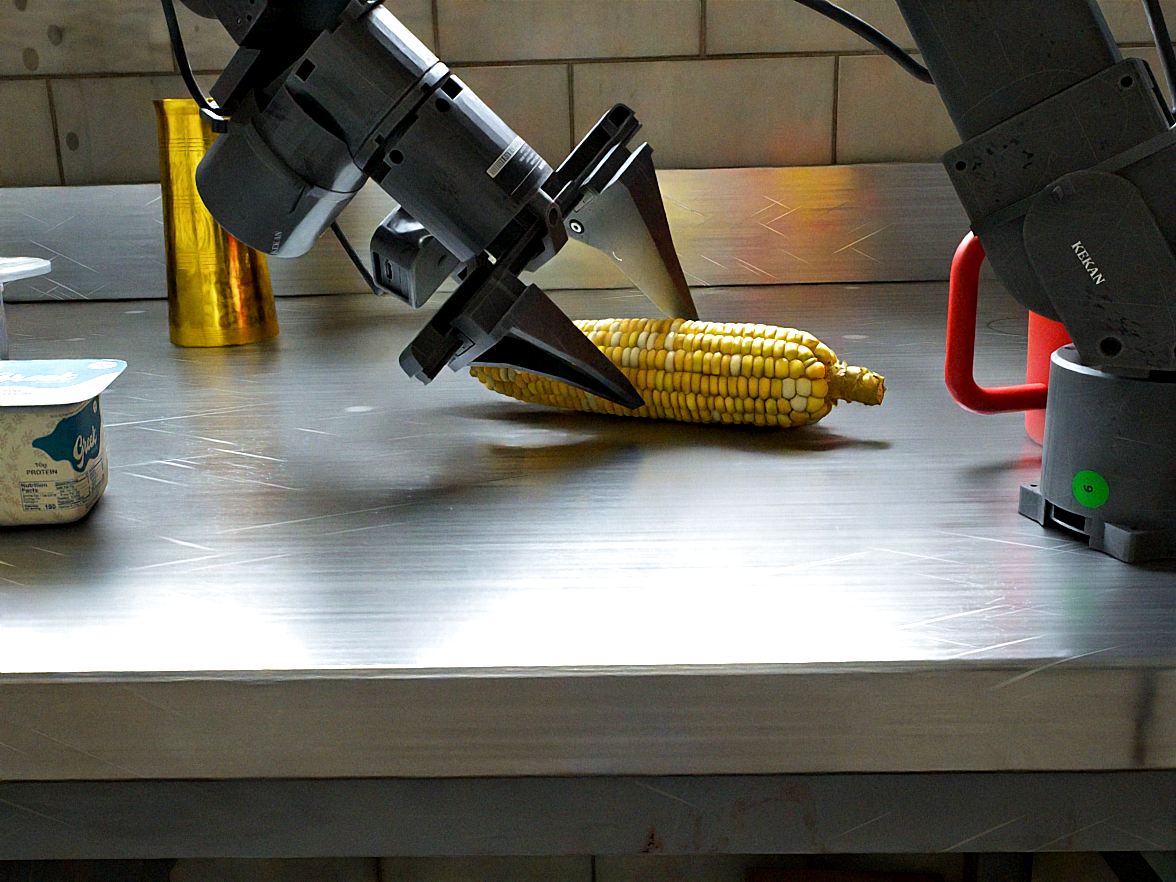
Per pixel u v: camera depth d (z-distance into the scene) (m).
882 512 0.419
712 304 0.835
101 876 0.506
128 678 0.317
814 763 0.319
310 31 0.517
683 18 0.869
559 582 0.367
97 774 0.326
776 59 0.876
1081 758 0.316
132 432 0.550
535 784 0.363
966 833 0.364
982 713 0.313
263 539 0.410
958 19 0.359
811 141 0.892
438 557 0.390
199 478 0.479
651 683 0.313
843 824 0.364
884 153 0.893
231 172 0.506
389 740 0.320
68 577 0.382
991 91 0.360
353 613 0.349
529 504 0.438
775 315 0.788
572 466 0.481
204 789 0.366
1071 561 0.372
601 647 0.323
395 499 0.447
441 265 0.580
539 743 0.319
